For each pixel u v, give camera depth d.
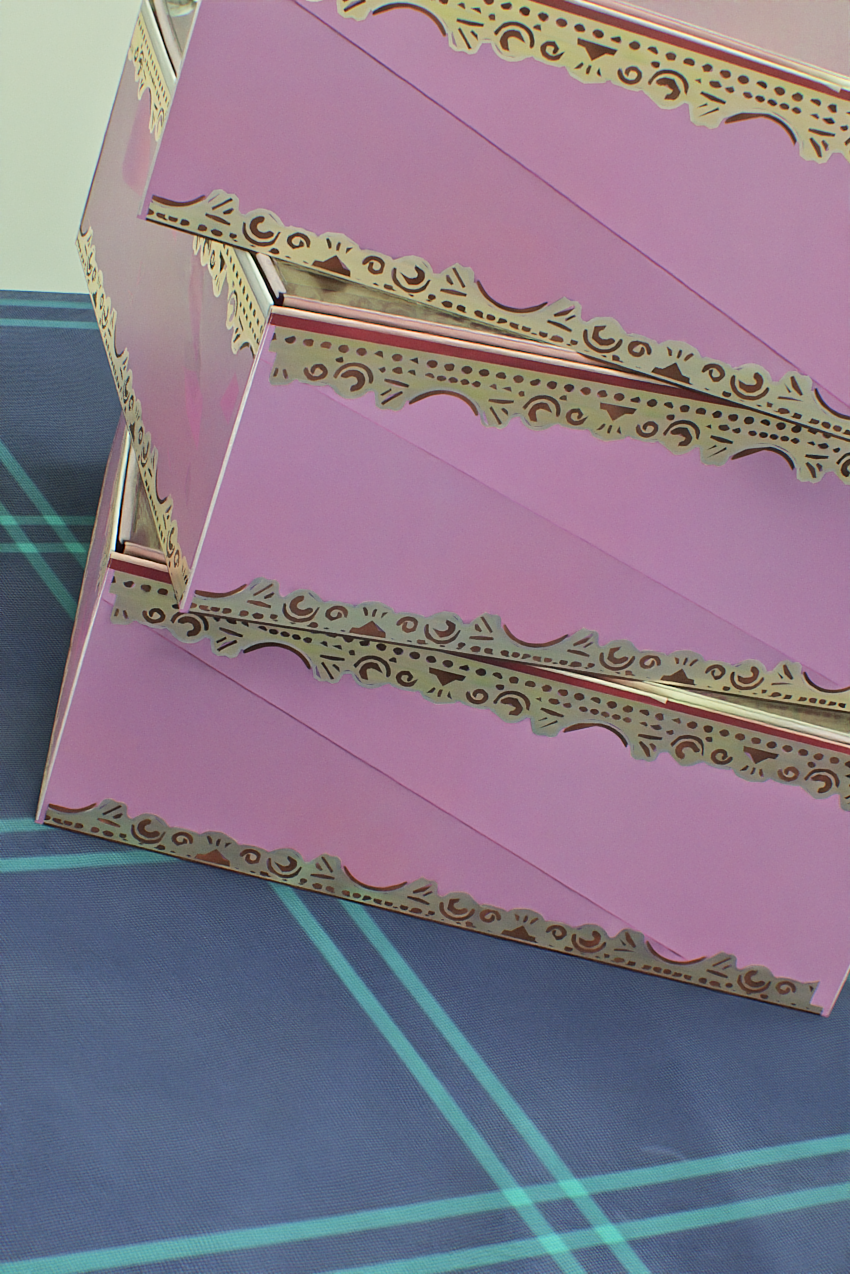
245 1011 0.323
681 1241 0.309
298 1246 0.290
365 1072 0.320
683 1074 0.338
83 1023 0.312
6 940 0.321
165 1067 0.309
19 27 0.452
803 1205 0.322
